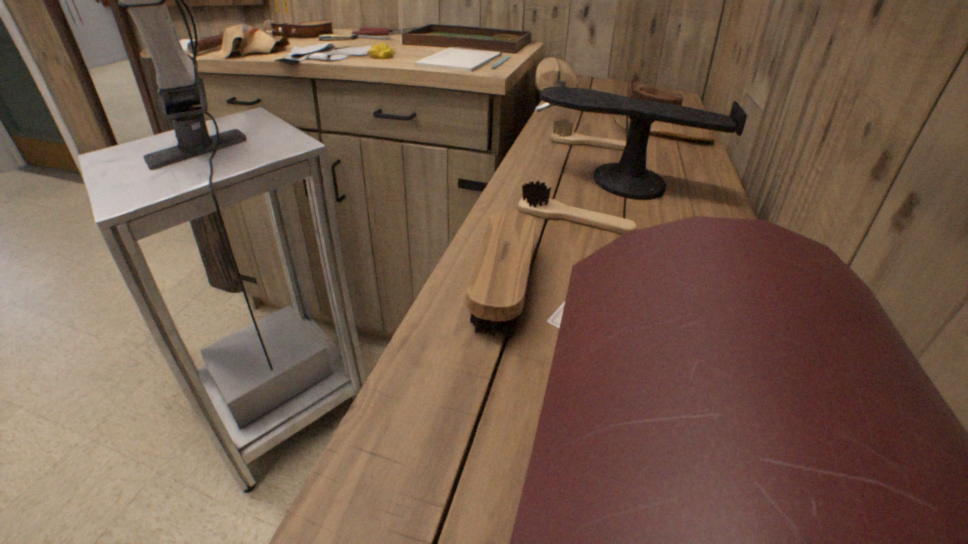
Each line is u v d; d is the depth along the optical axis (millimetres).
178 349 792
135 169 763
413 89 989
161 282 1733
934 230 312
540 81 1055
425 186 1116
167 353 778
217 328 1545
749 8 891
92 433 1161
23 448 1108
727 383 97
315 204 909
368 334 1572
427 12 1369
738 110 605
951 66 314
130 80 1793
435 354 409
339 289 1050
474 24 1355
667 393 103
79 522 969
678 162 807
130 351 1422
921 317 311
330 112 1076
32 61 1922
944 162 311
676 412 97
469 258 532
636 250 158
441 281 495
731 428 88
